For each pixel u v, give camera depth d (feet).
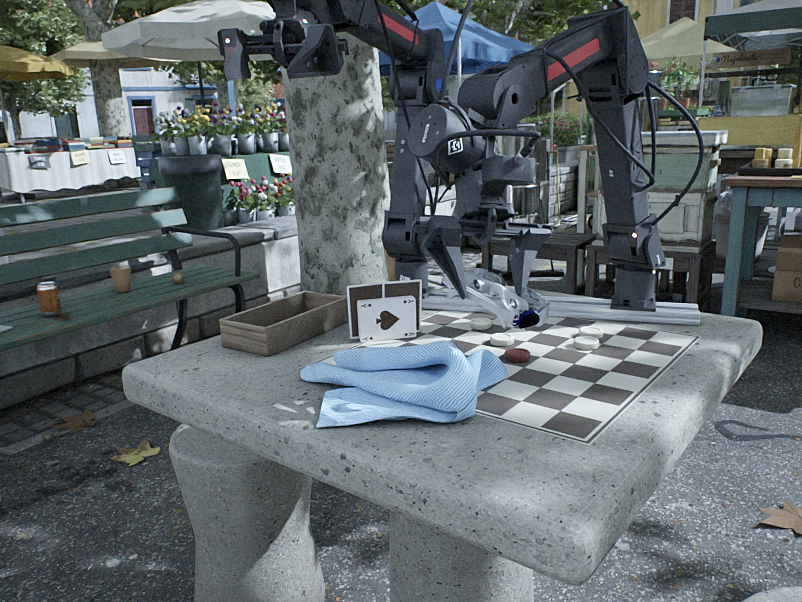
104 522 6.176
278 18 2.750
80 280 9.402
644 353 3.083
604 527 1.879
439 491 2.060
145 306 8.042
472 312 3.830
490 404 2.593
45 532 6.053
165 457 7.357
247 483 4.305
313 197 10.683
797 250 9.494
